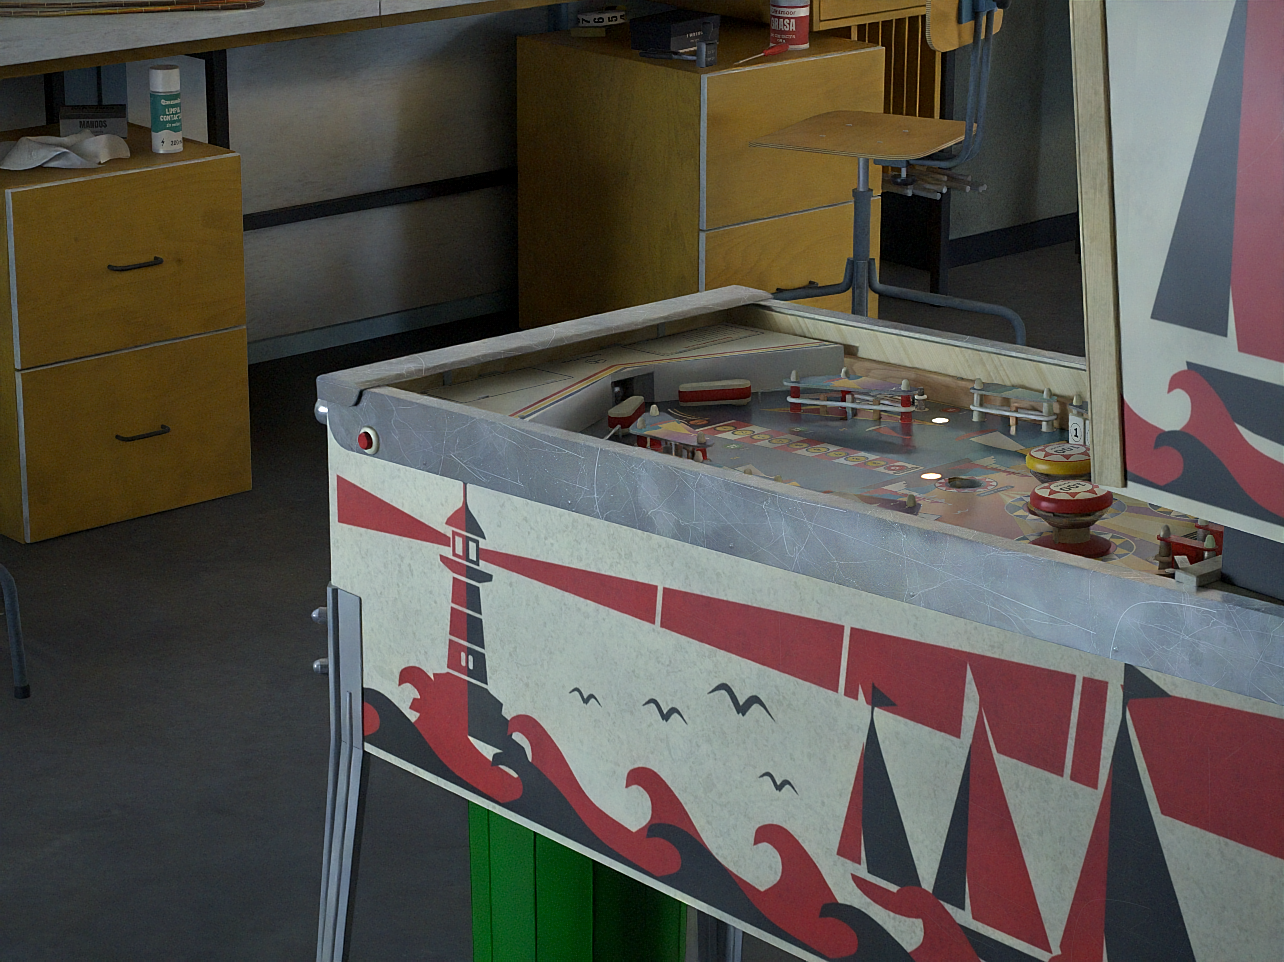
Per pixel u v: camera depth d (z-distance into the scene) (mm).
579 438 3031
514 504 3111
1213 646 2481
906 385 3310
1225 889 2522
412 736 3318
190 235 5784
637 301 6831
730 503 2871
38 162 5656
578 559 3053
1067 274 7637
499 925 3967
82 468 5744
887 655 2759
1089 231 2383
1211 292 2313
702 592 2927
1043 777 2648
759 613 2873
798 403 3413
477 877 3994
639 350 3500
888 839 2804
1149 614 2524
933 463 3155
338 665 3388
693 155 6608
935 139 6182
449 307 7183
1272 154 2248
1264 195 2260
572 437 3036
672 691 2987
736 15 7045
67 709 4968
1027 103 7735
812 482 3103
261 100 6739
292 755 4796
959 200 7652
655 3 7408
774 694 2880
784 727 2878
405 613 3284
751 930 2969
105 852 4461
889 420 3328
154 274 5752
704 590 2924
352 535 3328
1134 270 2363
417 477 3222
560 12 7199
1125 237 2363
